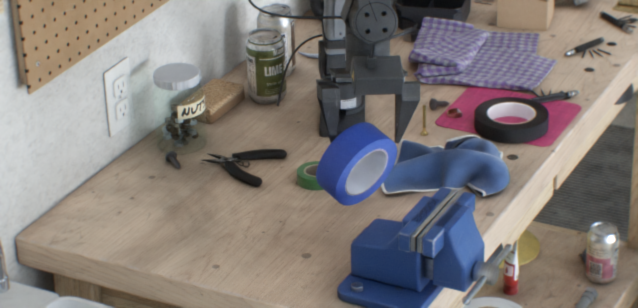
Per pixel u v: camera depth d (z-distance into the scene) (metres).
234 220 2.591
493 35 3.152
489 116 2.811
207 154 2.783
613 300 3.549
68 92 2.630
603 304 3.537
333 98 2.372
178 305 2.471
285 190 2.669
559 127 2.824
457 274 2.325
